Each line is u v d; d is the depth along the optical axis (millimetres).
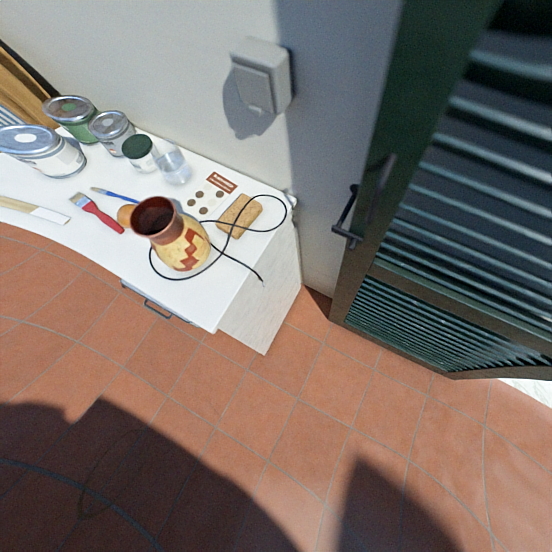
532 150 390
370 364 1326
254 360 1321
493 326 647
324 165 626
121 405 1225
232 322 752
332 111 499
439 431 1206
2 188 769
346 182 639
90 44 665
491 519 1122
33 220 730
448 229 610
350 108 477
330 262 1073
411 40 254
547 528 1138
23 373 1295
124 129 775
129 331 1359
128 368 1286
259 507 1094
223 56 508
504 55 319
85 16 600
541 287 620
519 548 1113
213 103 630
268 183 804
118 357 1306
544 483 1174
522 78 243
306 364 1320
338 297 1008
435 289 634
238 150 738
